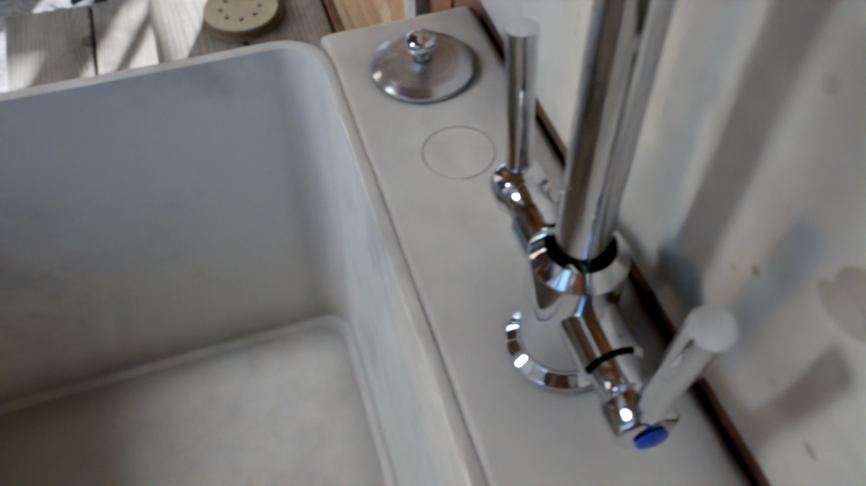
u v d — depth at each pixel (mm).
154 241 613
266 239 649
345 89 494
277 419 687
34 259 591
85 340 673
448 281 400
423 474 471
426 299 394
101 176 554
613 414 292
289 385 708
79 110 511
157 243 616
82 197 562
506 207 364
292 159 594
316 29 1333
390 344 488
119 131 531
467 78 490
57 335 658
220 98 536
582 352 309
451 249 413
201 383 711
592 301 307
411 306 391
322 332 741
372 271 494
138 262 625
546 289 310
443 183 442
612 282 305
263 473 658
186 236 620
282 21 1347
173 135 546
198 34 1328
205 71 517
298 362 722
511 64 319
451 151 458
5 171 528
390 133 468
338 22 1344
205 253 640
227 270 663
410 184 442
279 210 629
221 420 688
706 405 366
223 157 573
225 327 718
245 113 551
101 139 532
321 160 591
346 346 731
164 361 722
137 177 563
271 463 663
